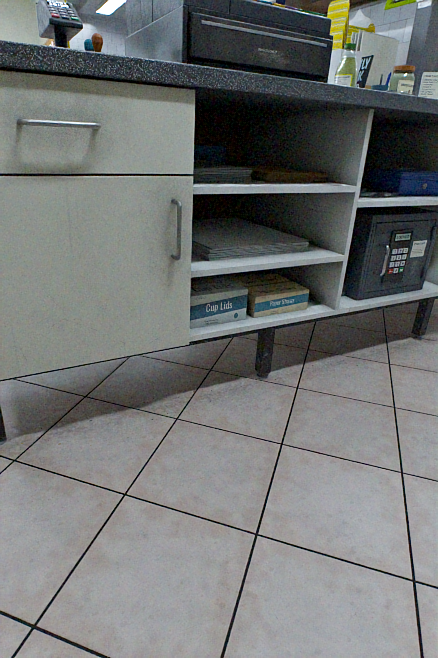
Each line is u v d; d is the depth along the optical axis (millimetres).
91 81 808
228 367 1496
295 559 815
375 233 1416
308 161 1408
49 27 1081
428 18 2074
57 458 1039
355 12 4646
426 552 841
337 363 1561
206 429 1171
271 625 700
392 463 1077
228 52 916
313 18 1000
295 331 1809
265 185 1121
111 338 1041
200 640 674
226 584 763
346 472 1041
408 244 1505
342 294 1545
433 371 1540
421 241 1544
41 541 825
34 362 973
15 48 722
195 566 792
